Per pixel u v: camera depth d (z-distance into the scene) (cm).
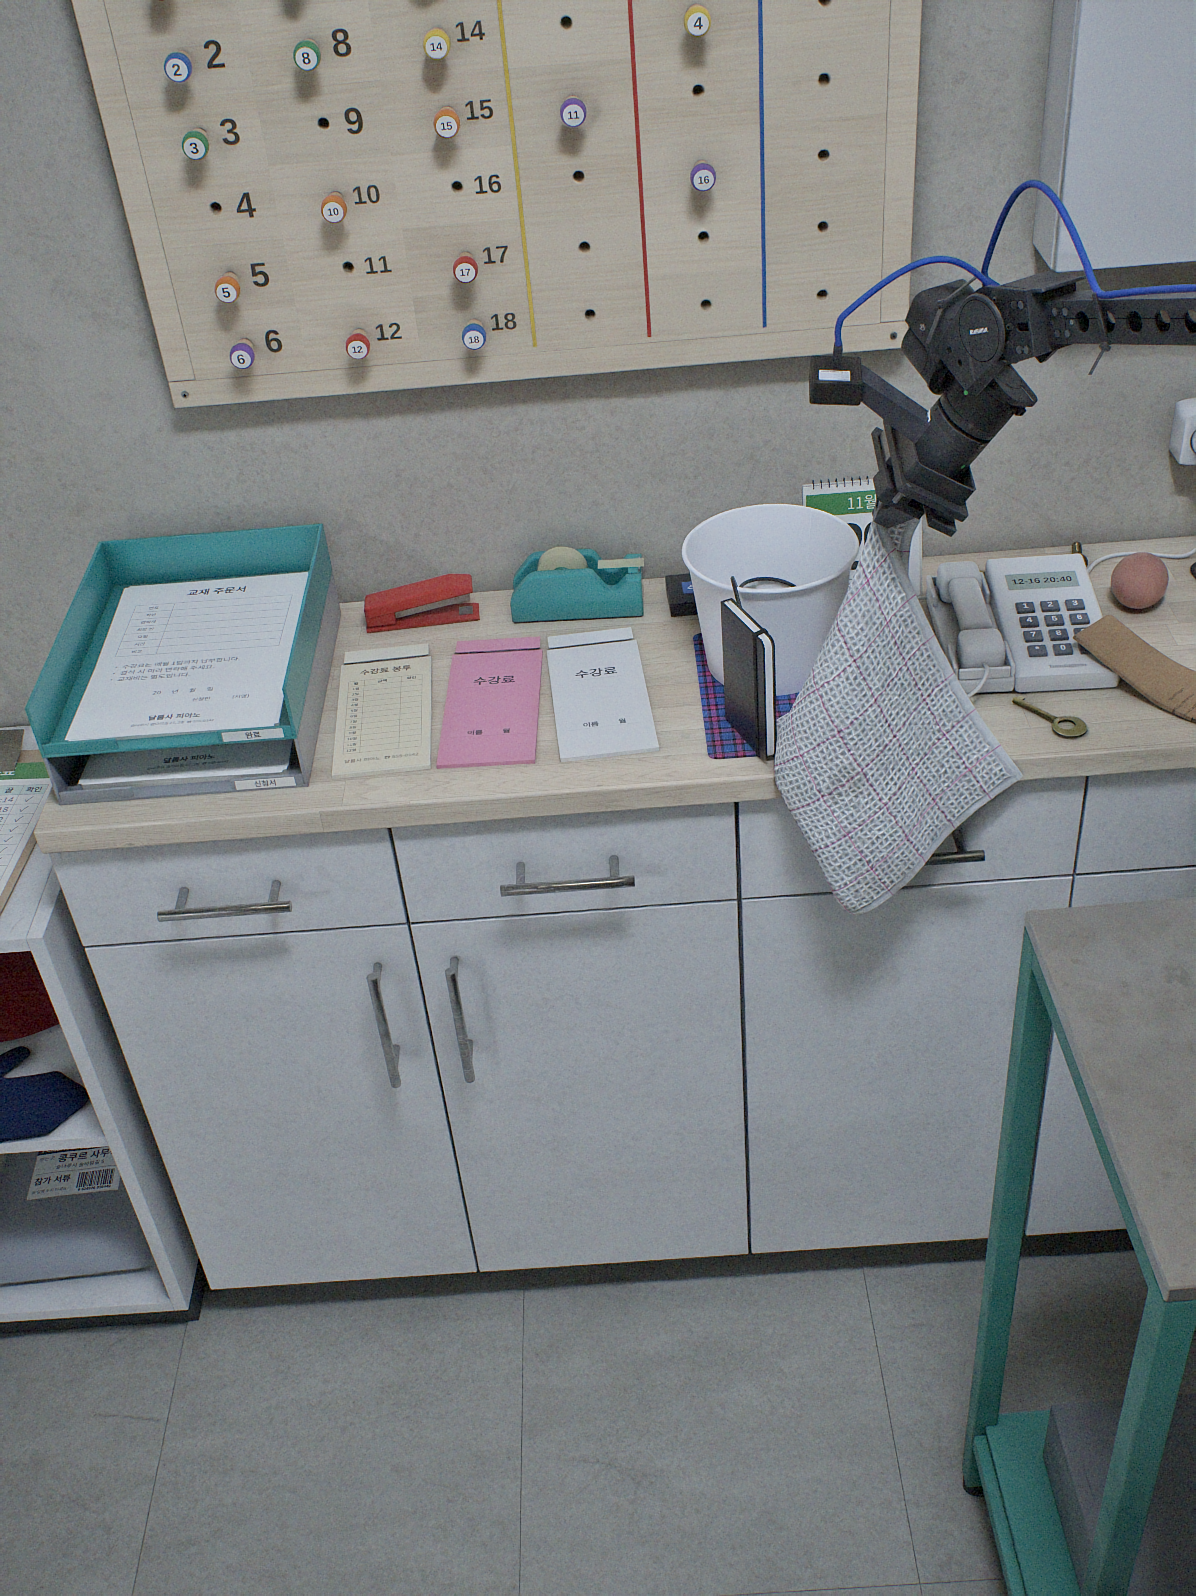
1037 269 169.5
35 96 156.8
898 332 170.0
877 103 155.9
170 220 161.2
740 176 159.8
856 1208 202.9
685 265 165.1
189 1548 191.6
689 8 149.8
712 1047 184.4
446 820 161.7
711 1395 202.0
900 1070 187.5
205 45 151.3
